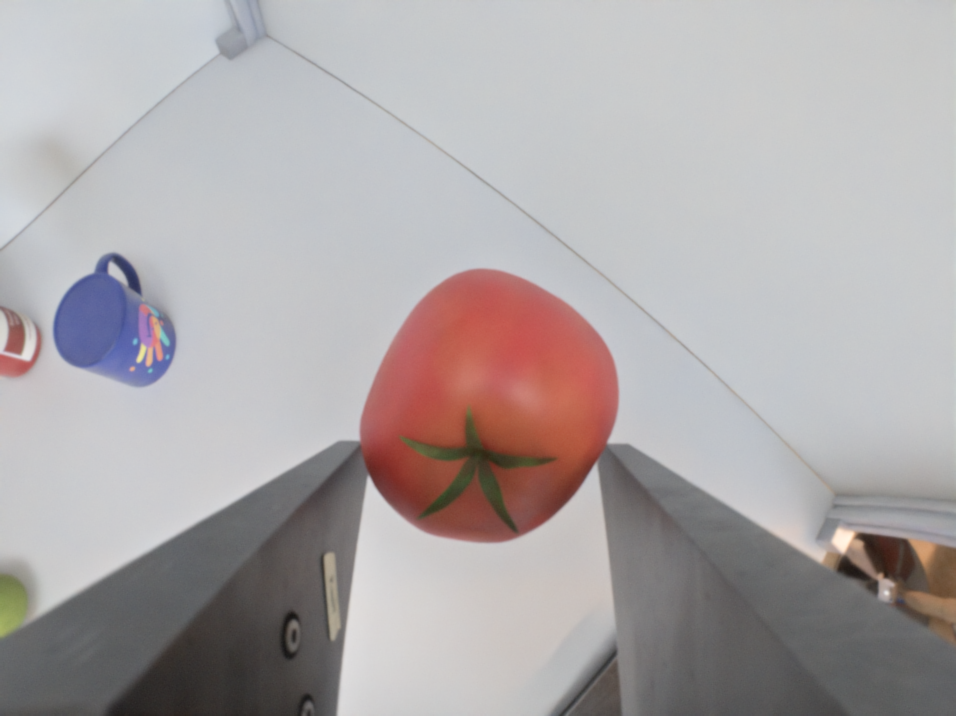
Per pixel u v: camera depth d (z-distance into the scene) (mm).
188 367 421
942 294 220
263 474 409
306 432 422
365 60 447
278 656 63
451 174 495
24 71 344
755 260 323
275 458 413
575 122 344
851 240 245
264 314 441
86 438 391
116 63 398
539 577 415
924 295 229
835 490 459
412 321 106
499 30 311
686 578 65
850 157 207
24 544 359
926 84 162
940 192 186
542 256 485
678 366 475
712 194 307
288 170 477
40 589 352
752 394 455
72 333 319
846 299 280
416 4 335
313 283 453
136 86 438
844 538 426
